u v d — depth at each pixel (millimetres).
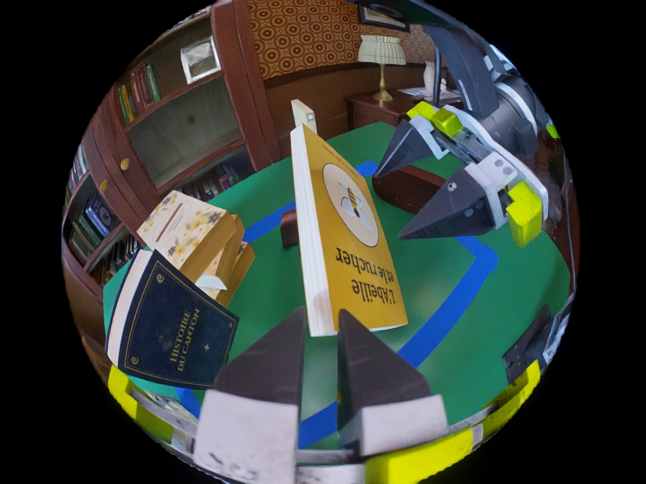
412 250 338
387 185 373
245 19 303
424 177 317
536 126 68
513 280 268
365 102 941
